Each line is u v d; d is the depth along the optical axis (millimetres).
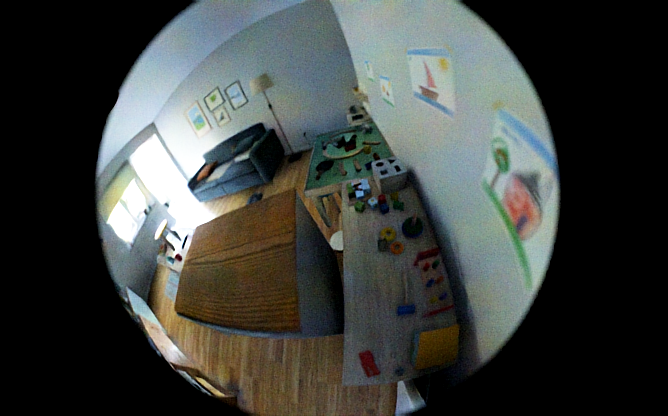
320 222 1608
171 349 418
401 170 790
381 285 548
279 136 2774
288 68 1954
